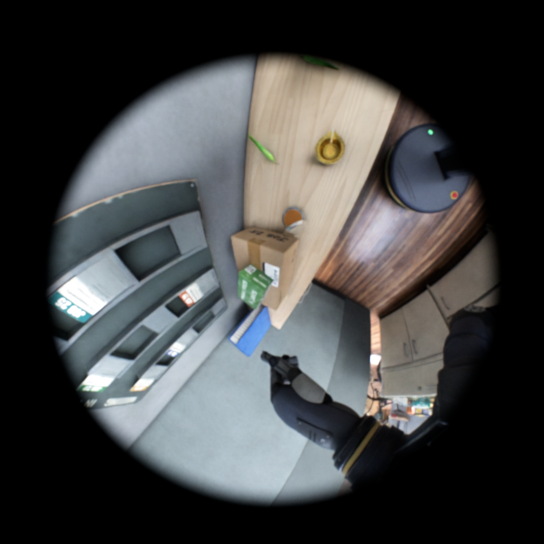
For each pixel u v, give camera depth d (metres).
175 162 0.144
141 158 0.093
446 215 0.394
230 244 0.433
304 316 1.104
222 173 0.245
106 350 0.123
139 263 0.171
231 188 0.298
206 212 0.276
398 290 0.950
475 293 0.258
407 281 0.848
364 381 0.714
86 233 0.069
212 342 0.691
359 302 1.323
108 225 0.096
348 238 0.985
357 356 0.873
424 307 0.669
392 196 0.542
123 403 0.159
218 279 0.445
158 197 0.149
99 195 0.069
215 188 0.256
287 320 1.047
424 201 0.364
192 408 0.464
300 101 0.119
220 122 0.147
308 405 0.083
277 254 0.291
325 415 0.070
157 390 0.335
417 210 0.418
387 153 0.399
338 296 1.363
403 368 0.600
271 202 0.324
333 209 0.253
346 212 0.241
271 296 0.430
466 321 0.070
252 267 0.362
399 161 0.332
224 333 0.809
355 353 0.893
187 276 0.304
